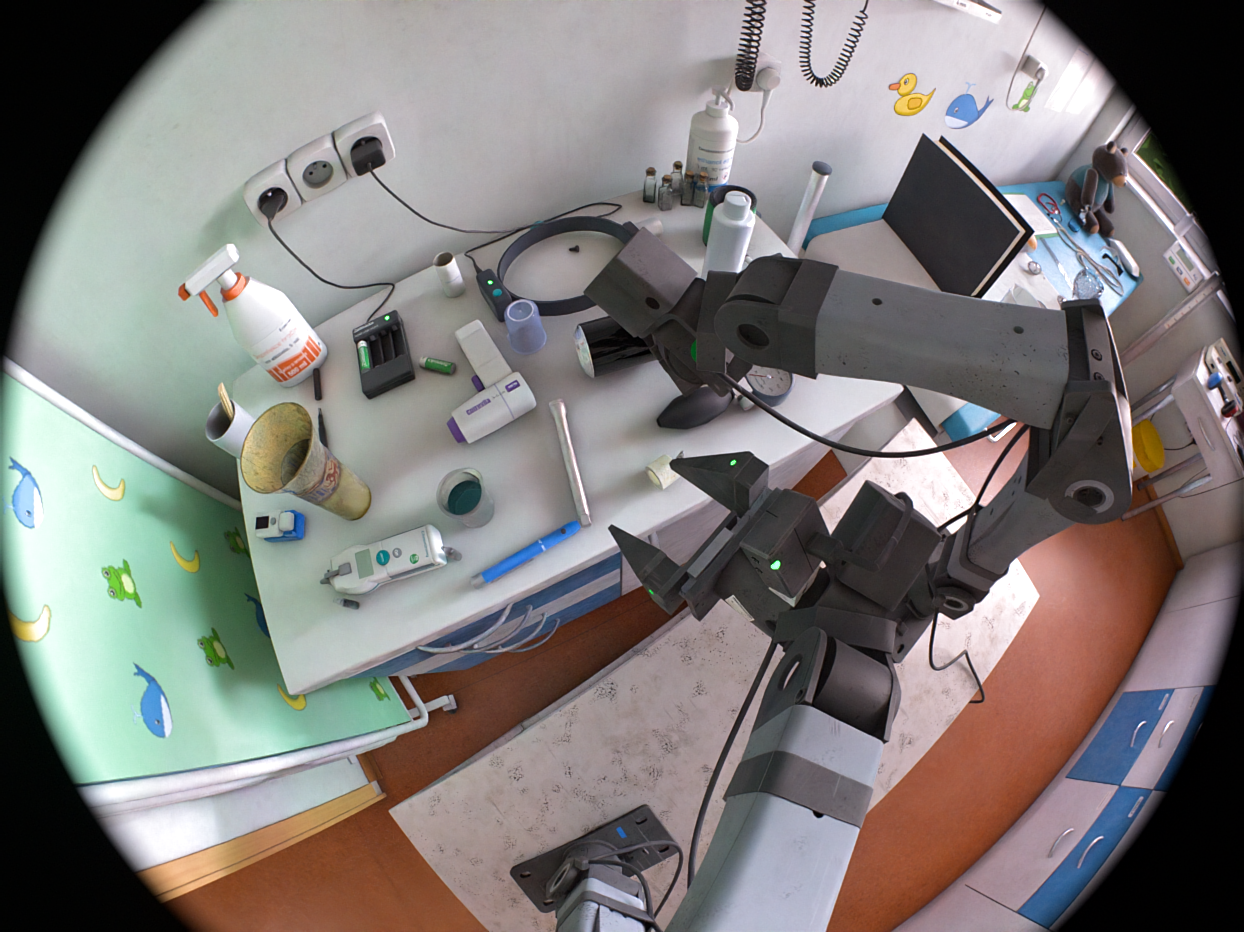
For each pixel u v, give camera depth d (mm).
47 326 290
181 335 492
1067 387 168
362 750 865
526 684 1266
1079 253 1046
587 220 654
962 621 524
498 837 440
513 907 404
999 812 1042
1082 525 1411
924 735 474
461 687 1257
